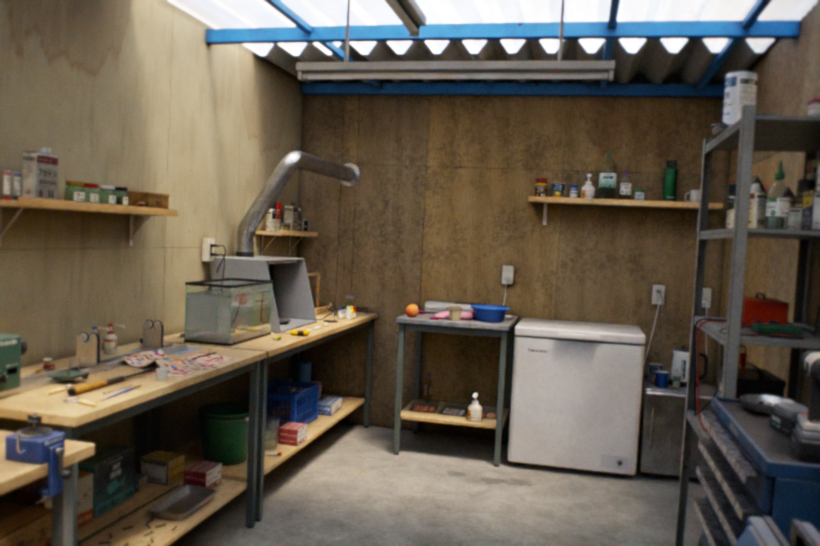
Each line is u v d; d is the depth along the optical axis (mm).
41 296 2662
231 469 3382
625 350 4061
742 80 2661
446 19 3652
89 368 2529
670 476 4212
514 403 4217
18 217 2526
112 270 3069
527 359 4188
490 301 4794
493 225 4768
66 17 2694
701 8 3113
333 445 4525
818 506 1456
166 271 3479
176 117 3481
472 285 4817
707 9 3278
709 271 4475
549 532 3316
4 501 2532
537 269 4716
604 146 4587
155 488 3082
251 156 4299
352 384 5038
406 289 4921
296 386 4402
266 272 3784
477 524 3373
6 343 2115
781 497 1472
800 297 2779
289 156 3989
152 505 2804
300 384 4395
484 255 4790
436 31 3422
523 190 4714
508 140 4722
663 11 3344
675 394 4080
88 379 2442
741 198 2149
